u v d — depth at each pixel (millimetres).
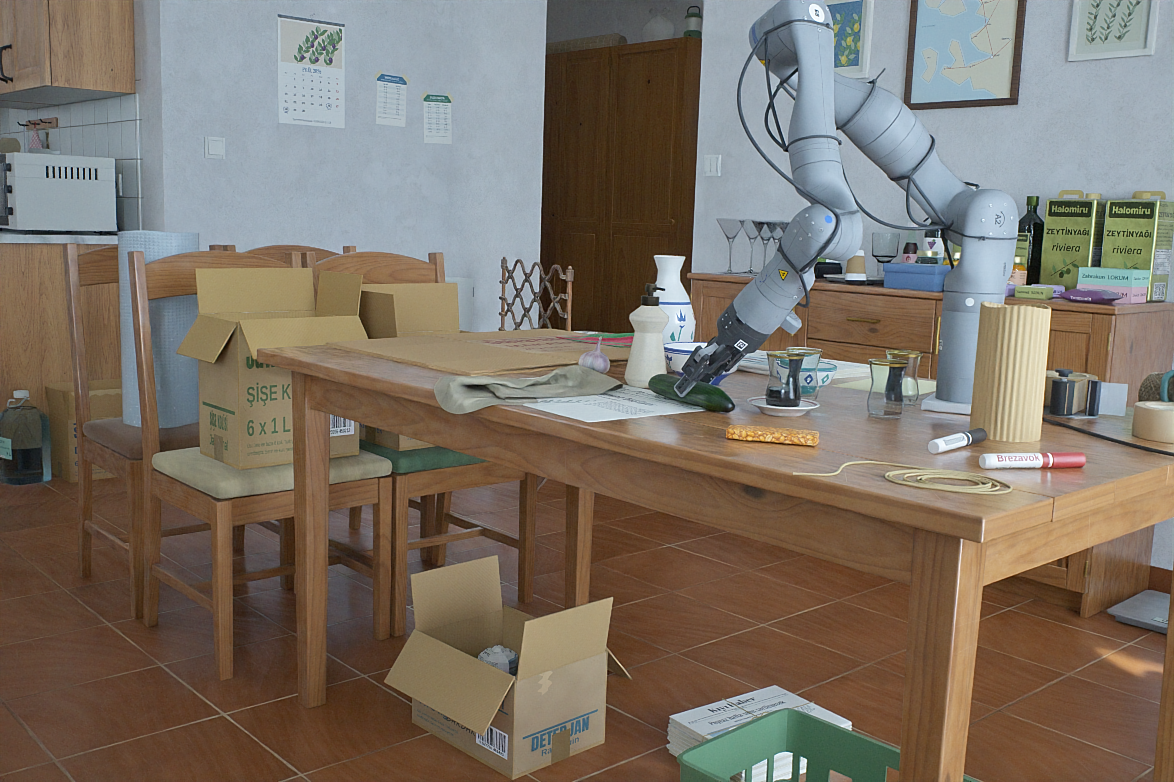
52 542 3513
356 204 4912
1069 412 1788
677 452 1463
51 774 2097
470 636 2435
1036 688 2640
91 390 4257
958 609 1246
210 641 2760
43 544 3490
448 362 2141
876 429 1632
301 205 4743
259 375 2533
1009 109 3615
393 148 4996
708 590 3263
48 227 4334
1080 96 3445
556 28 8061
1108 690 2642
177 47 4322
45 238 4318
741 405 1806
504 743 2140
